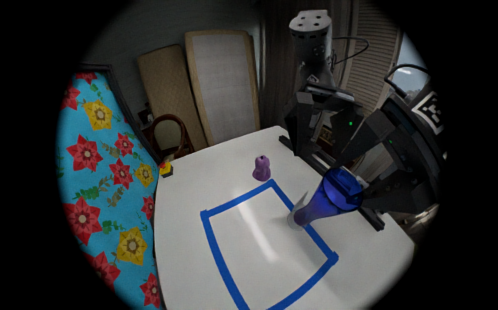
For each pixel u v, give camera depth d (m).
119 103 0.231
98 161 0.127
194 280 0.162
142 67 0.710
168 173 0.481
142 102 1.085
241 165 0.554
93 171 0.104
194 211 0.357
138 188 0.296
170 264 0.184
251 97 1.341
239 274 0.194
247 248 0.261
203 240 0.274
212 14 0.751
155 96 0.996
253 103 1.393
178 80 1.076
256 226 0.320
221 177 0.495
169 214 0.332
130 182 0.259
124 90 0.790
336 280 0.127
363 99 0.603
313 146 0.557
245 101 1.337
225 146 0.689
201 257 0.227
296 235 0.280
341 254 0.188
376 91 0.456
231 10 0.791
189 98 1.266
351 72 0.586
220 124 1.335
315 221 0.307
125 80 0.722
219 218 0.343
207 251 0.246
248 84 1.240
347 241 0.215
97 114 0.126
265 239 0.282
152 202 0.351
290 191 0.421
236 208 0.376
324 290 0.115
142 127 0.996
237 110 1.350
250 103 1.376
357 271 0.118
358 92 0.620
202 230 0.302
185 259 0.212
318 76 0.120
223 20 0.885
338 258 0.181
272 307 0.106
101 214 0.090
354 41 0.381
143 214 0.268
